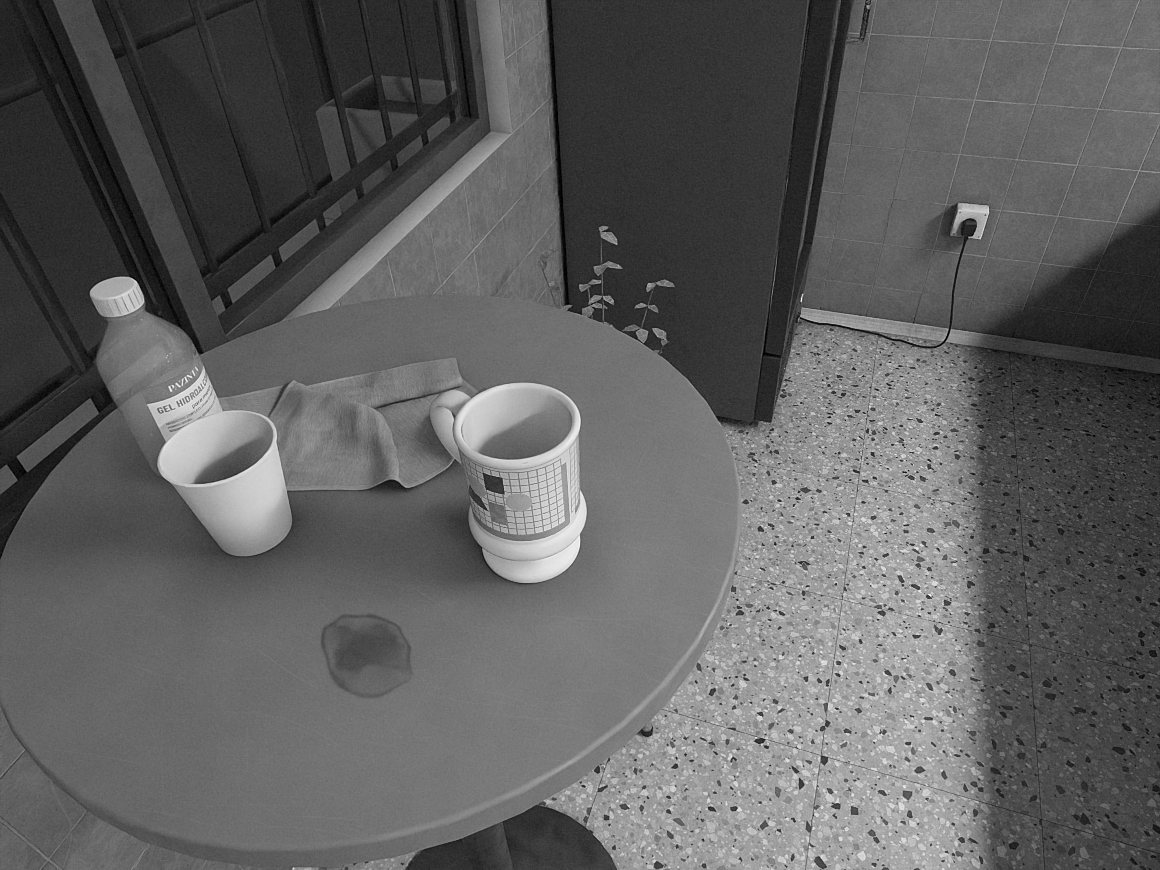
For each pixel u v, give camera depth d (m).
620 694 0.525
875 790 1.553
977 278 2.497
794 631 1.829
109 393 2.390
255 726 0.518
